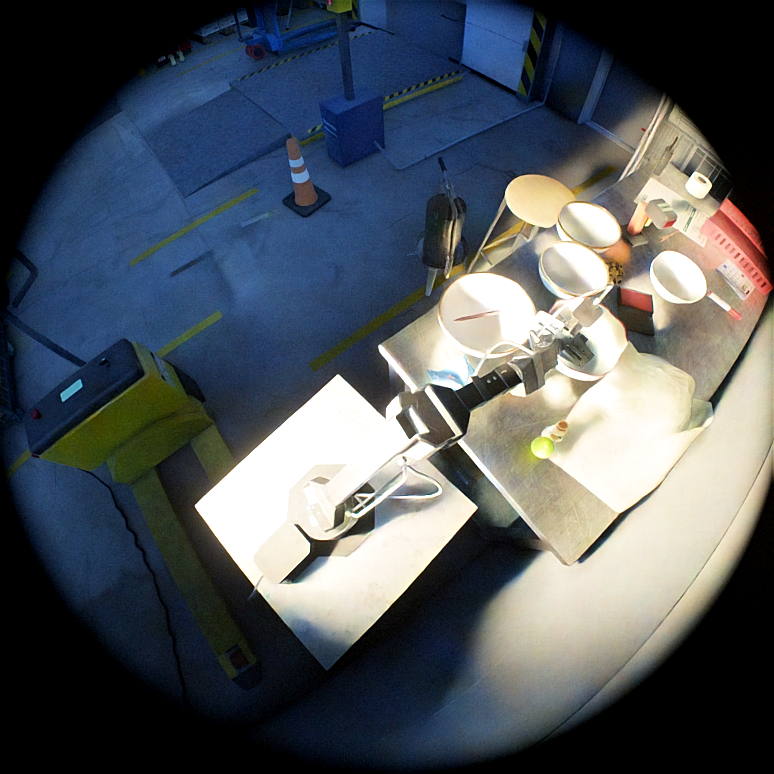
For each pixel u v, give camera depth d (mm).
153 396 1322
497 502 1404
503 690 527
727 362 885
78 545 1530
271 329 1983
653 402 758
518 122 2729
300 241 2237
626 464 788
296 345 1938
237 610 1432
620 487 766
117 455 1373
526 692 480
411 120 2750
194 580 1407
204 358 1923
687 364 886
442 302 875
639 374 783
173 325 2017
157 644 1363
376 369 1868
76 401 1129
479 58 2913
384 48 3194
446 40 2930
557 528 743
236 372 1883
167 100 3154
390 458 517
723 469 582
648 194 1151
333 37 3551
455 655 784
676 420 755
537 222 1419
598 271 952
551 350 644
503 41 2602
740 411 694
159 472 1678
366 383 1838
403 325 1970
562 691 423
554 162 2511
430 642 974
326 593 719
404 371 900
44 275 2252
